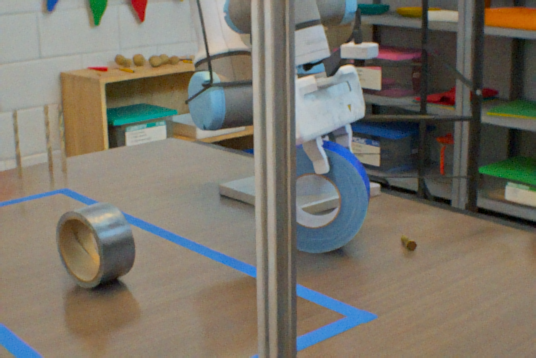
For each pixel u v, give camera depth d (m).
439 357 0.820
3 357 0.833
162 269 1.069
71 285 1.020
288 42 0.521
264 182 0.548
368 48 1.023
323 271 1.053
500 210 3.622
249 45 4.237
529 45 3.860
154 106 3.719
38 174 1.539
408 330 0.883
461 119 2.451
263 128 0.538
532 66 3.872
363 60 1.043
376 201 1.336
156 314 0.936
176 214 1.290
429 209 1.290
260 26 0.520
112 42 3.713
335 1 1.173
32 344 0.863
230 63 1.237
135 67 3.599
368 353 0.835
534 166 3.709
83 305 0.961
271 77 0.519
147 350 0.850
